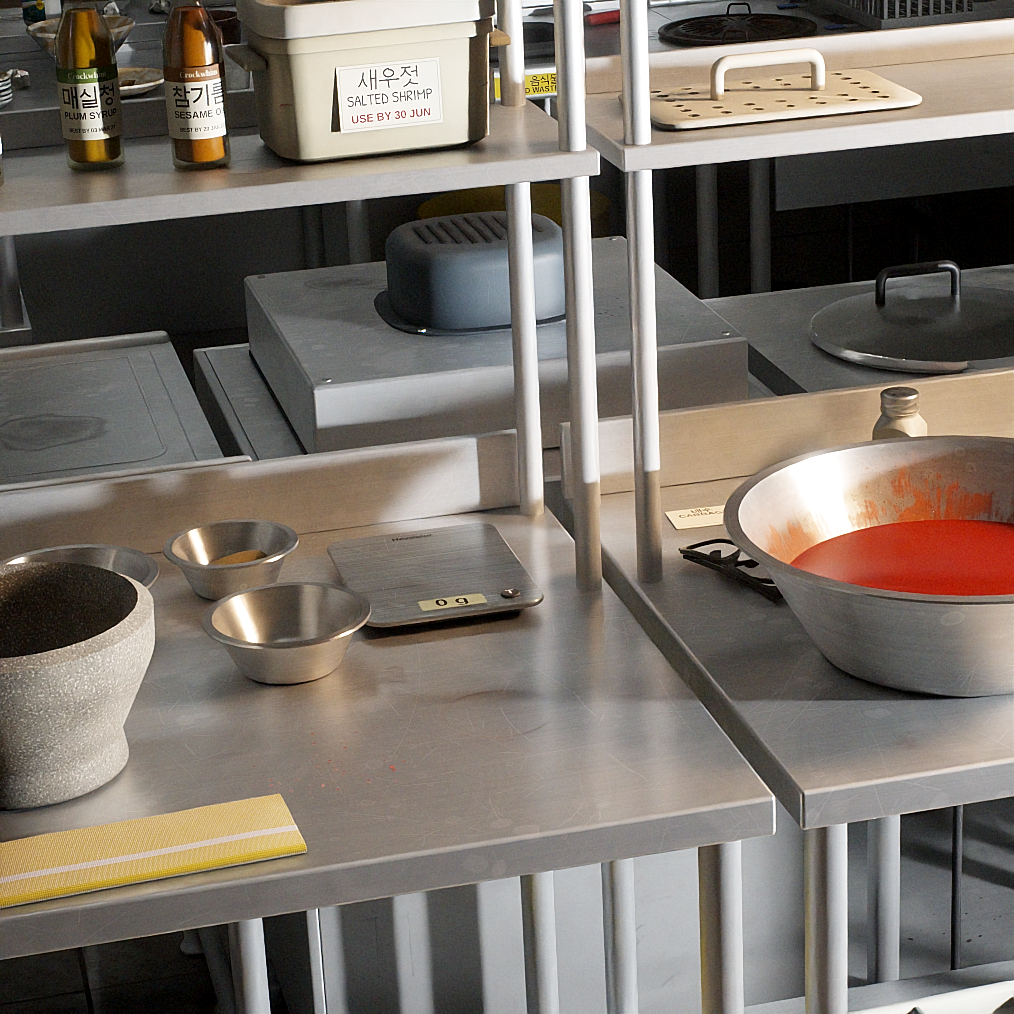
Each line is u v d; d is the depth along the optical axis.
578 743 2.141
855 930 3.241
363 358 2.867
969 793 2.079
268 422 3.004
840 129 2.351
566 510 2.683
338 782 2.094
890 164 4.822
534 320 2.582
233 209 2.239
